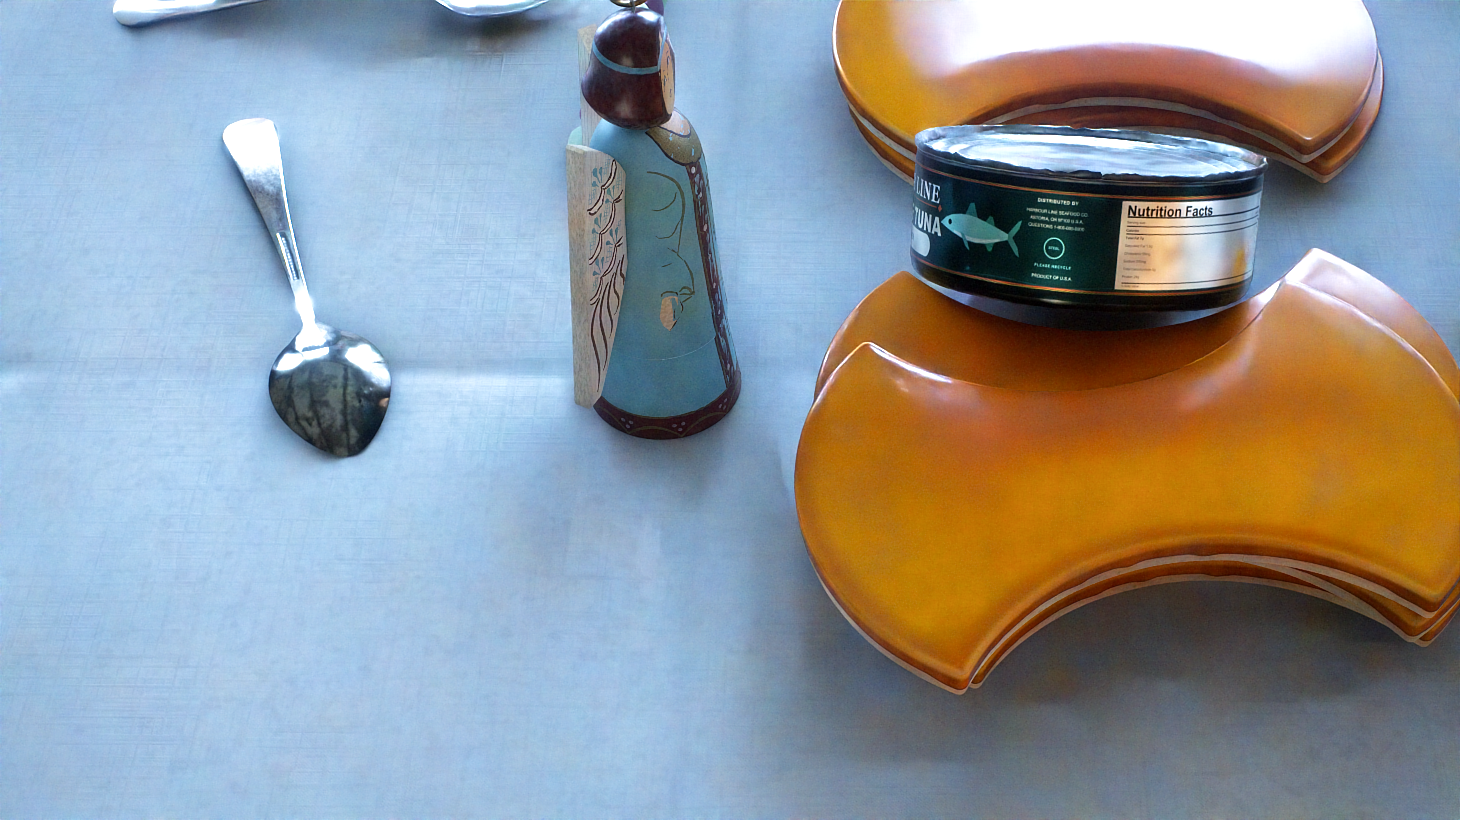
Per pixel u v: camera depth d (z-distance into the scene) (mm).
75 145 662
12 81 684
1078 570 492
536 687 523
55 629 540
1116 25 649
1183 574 534
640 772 506
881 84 636
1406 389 521
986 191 538
